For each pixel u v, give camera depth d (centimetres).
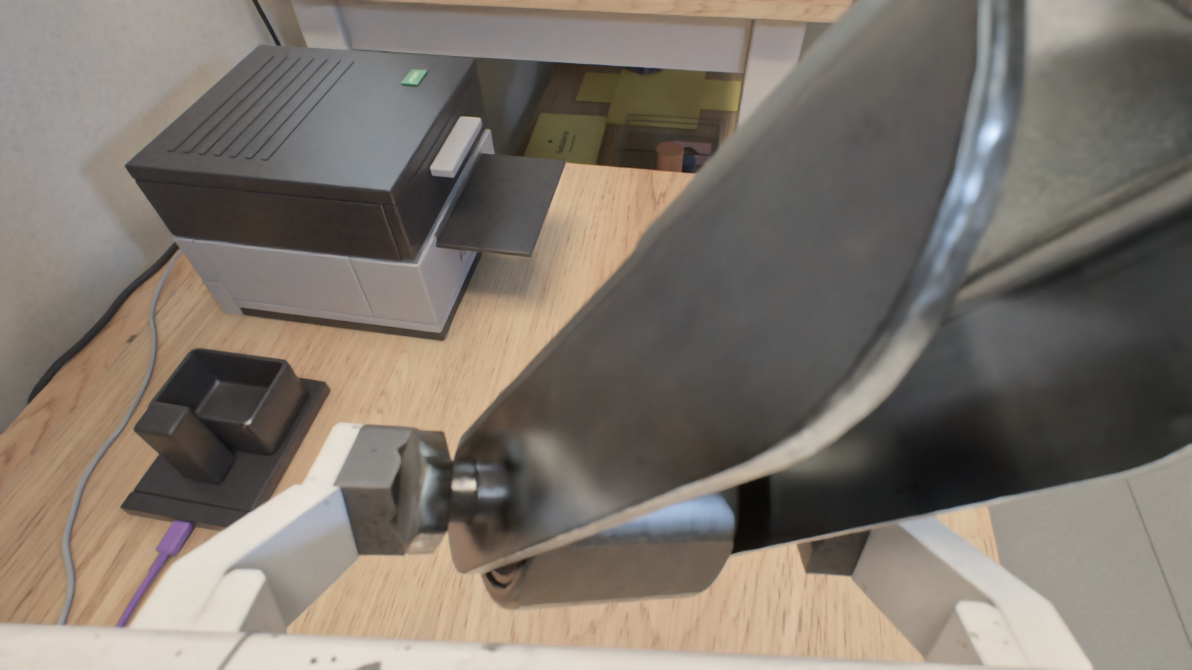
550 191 51.2
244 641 7.2
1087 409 6.4
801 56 231.6
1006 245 6.8
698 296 5.1
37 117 50.4
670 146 120.2
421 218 45.3
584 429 6.7
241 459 44.0
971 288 7.6
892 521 8.3
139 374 50.7
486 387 48.7
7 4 47.4
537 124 156.6
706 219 5.1
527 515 7.9
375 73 50.5
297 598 10.2
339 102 47.7
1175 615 105.2
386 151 43.3
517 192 51.3
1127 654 101.7
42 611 39.0
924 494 7.9
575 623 37.3
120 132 57.6
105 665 6.9
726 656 7.3
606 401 6.3
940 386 7.9
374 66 51.2
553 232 60.1
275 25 75.6
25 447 46.7
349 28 70.3
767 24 60.7
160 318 54.7
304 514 9.8
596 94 170.7
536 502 7.7
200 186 43.5
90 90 54.4
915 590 10.0
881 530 10.3
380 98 47.9
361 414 47.5
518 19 65.9
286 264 48.0
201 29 65.0
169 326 54.0
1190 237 5.8
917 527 9.9
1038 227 6.5
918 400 8.1
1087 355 6.5
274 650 7.1
